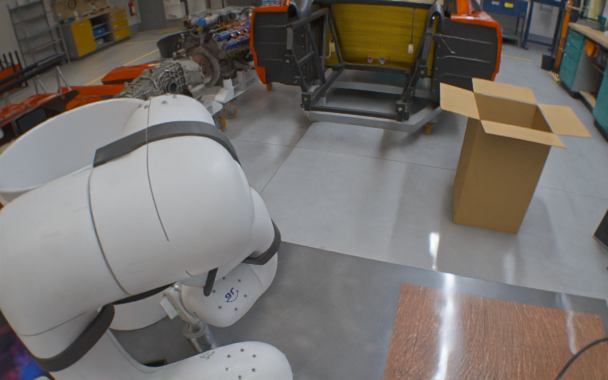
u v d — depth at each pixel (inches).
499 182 67.45
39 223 5.75
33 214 5.81
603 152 103.07
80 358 7.10
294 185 90.99
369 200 85.08
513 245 70.86
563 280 61.97
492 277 64.47
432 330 24.00
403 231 76.13
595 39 112.19
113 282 6.45
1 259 5.45
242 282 15.70
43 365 6.49
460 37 85.83
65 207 5.99
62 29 241.38
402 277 28.14
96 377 7.78
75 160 24.84
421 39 103.68
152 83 88.97
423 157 100.11
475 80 76.62
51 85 202.18
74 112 23.17
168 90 92.82
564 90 153.72
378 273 28.61
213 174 6.96
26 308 5.76
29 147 20.95
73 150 24.41
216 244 7.12
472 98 69.33
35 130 21.20
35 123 72.09
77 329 7.05
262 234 14.33
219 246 7.19
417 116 100.25
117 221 6.19
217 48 109.04
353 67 118.41
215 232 6.97
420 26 103.58
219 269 13.07
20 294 5.61
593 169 94.25
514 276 64.15
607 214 63.22
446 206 82.27
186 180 6.73
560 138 110.45
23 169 20.49
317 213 81.94
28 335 6.03
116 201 6.26
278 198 86.92
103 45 279.67
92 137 24.90
